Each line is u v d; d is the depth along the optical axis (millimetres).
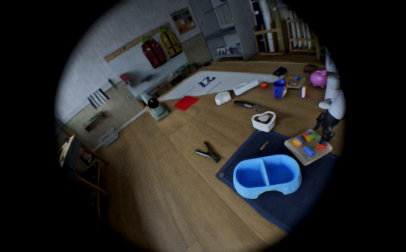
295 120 785
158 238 1114
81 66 2442
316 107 777
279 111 895
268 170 639
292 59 2500
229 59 3975
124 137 3013
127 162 2235
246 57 3307
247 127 914
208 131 1050
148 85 3429
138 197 1582
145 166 1969
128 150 2513
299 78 1025
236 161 759
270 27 2583
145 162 2038
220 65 2076
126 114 3365
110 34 2548
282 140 727
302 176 548
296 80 1020
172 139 1169
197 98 1548
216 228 1020
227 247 877
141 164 2042
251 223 505
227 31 3072
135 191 1675
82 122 2811
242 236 900
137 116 3542
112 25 2495
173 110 1584
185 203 1300
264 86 1152
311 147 607
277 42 2862
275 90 924
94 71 2635
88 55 2450
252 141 813
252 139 823
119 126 3358
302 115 786
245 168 676
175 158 1838
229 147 854
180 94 1864
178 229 1125
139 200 1541
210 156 840
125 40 2769
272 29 2582
